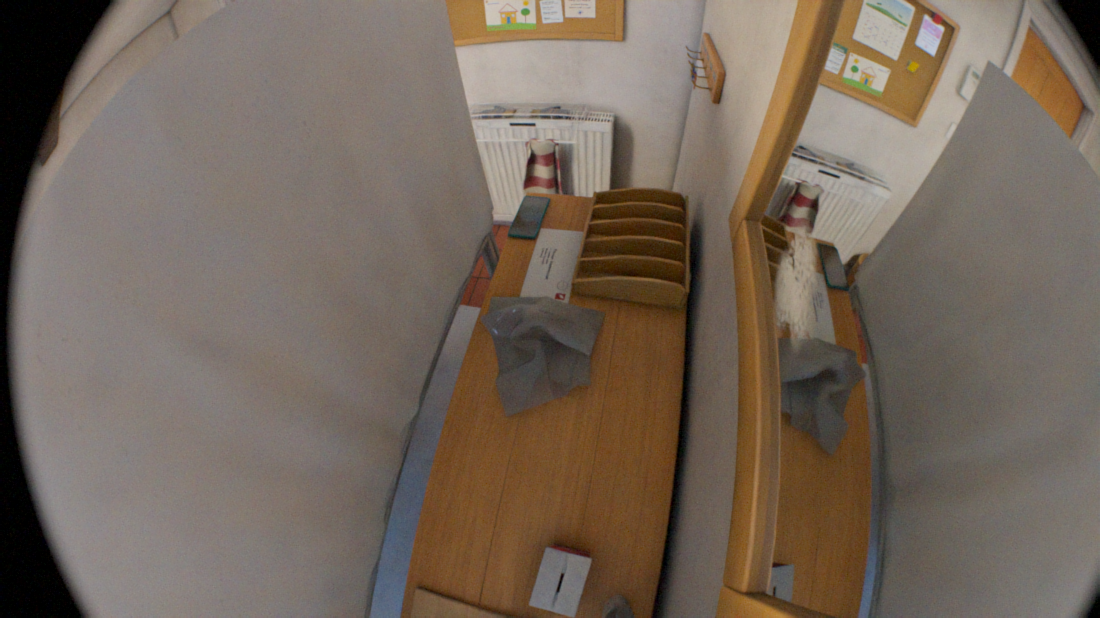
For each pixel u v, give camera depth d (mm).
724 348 516
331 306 415
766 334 333
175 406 180
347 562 443
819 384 220
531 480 610
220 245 219
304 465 380
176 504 155
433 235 663
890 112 133
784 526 218
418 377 694
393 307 565
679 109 1217
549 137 1308
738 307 398
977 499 66
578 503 590
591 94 1229
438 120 570
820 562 159
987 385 75
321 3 215
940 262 109
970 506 68
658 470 615
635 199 887
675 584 483
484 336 749
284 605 282
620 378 701
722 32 607
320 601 362
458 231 747
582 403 679
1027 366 55
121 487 88
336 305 427
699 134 920
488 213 870
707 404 559
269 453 315
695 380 675
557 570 462
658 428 652
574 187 1536
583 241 814
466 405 678
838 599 127
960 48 58
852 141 182
